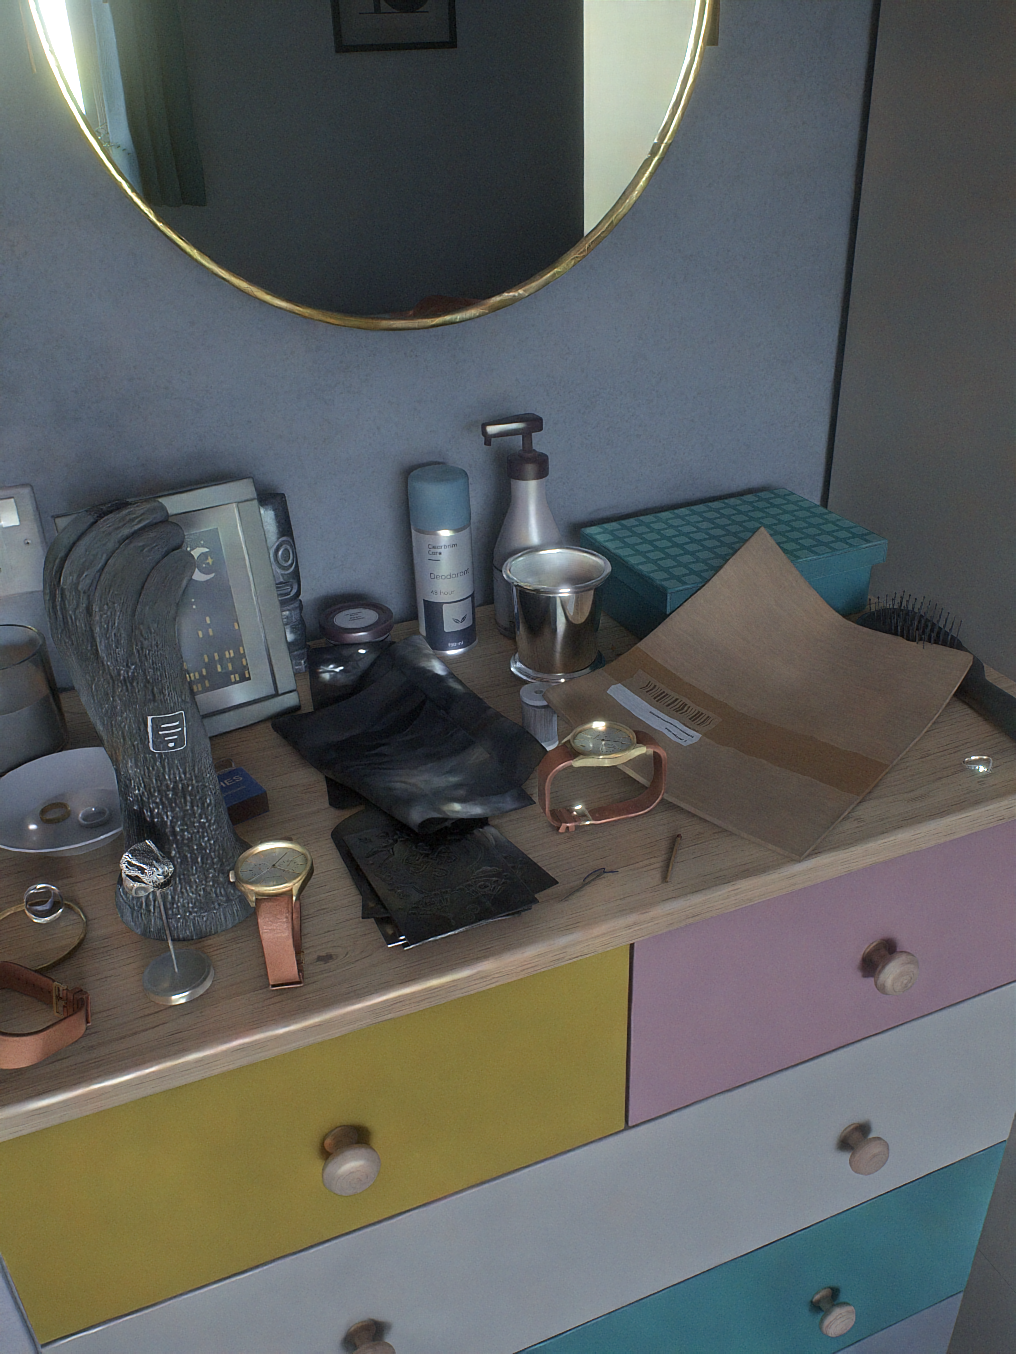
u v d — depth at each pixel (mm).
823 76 960
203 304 853
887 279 997
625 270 971
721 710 856
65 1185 610
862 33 956
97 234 805
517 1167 752
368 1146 655
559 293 957
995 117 851
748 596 920
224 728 855
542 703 807
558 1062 720
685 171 952
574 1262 828
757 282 1024
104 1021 609
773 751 810
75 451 865
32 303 809
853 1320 977
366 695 877
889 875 766
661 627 903
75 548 573
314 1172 680
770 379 1076
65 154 775
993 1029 909
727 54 920
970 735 829
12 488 854
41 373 831
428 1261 761
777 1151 866
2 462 848
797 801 757
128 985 633
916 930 806
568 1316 858
